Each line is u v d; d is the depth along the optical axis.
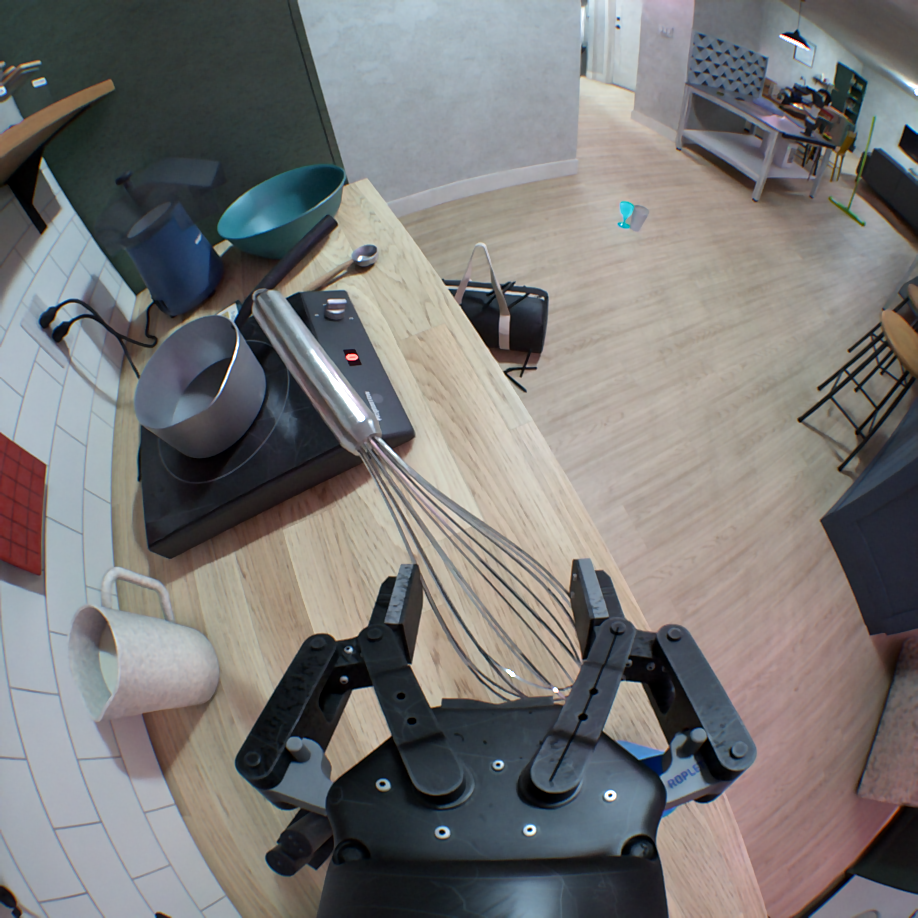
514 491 0.440
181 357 0.443
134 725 0.317
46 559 0.301
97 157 0.406
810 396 1.448
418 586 0.164
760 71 1.777
